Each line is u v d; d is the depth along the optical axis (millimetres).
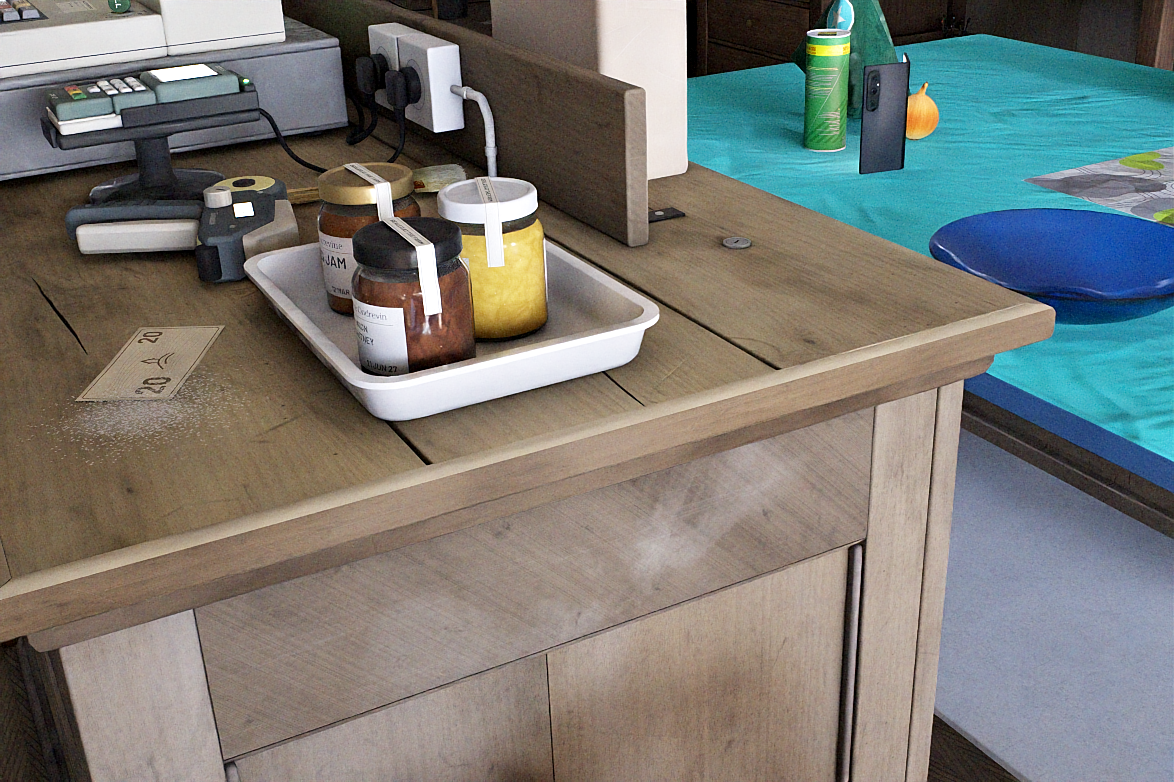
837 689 1083
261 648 792
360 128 1498
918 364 911
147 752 778
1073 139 2110
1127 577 1857
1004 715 1598
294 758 846
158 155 1271
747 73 2641
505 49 1227
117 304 1026
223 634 777
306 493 742
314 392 865
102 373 904
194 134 1414
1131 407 1236
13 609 661
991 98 2382
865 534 1015
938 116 2105
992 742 1555
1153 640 1722
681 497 911
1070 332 1402
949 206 1811
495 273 898
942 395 1000
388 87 1337
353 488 745
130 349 941
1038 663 1688
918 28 4995
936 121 2101
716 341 918
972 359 936
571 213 1181
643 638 957
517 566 864
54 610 671
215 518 720
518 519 851
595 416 818
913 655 1095
